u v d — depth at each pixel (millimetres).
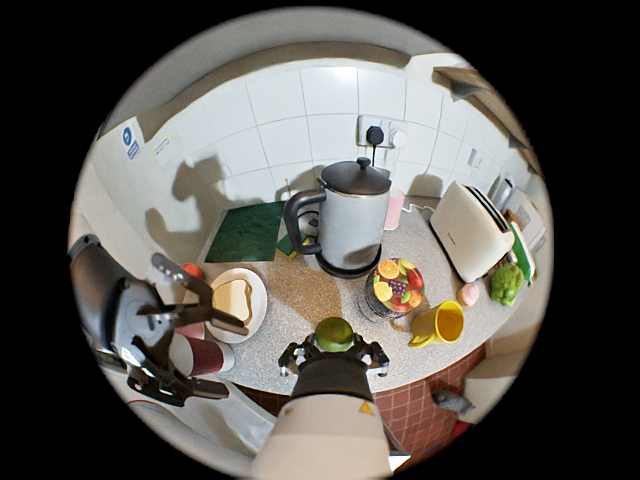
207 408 205
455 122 192
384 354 134
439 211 326
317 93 236
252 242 436
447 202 283
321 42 93
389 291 174
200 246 827
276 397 708
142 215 521
